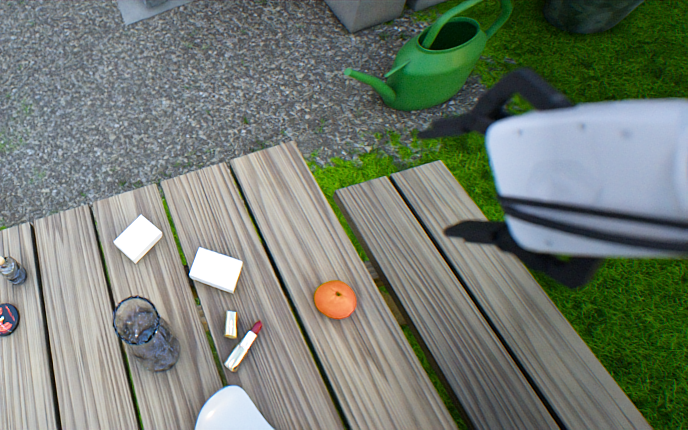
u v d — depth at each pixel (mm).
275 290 808
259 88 1923
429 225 1059
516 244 368
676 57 1505
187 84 2046
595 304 1244
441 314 965
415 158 1586
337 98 1792
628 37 1584
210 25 2188
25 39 2541
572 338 883
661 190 275
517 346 901
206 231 900
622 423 805
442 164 1120
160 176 1846
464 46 1472
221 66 2042
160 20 2305
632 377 1150
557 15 1652
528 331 908
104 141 2019
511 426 845
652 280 1235
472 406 876
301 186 890
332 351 735
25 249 999
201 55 2109
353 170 1628
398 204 1103
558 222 317
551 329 899
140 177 1871
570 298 1266
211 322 812
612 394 828
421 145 1603
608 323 1216
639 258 1267
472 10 1816
